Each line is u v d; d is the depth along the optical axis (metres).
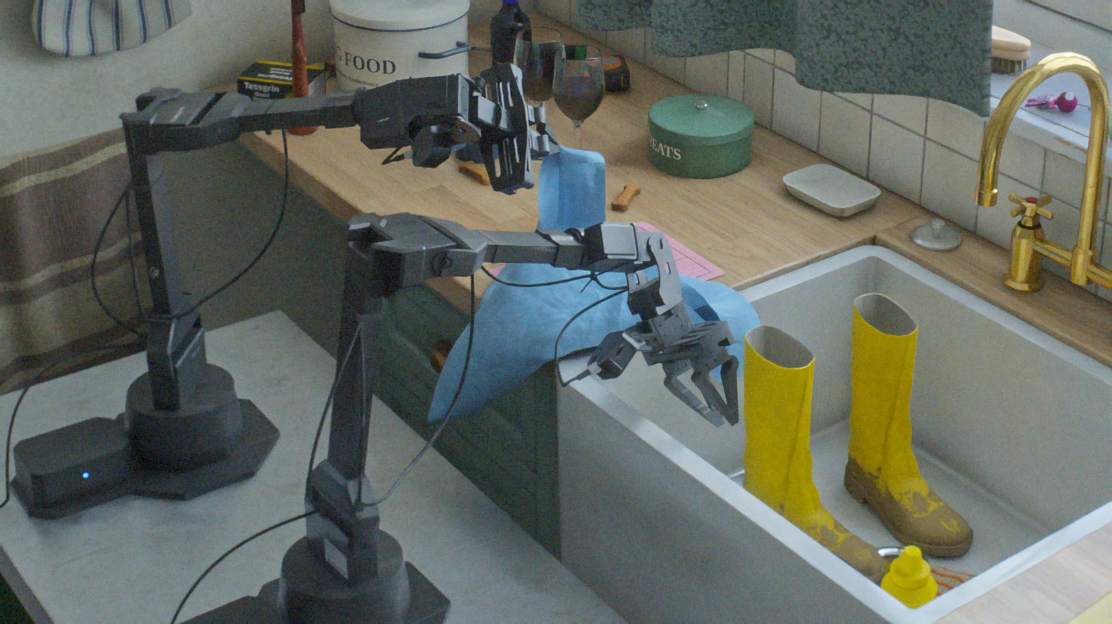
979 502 2.319
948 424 2.368
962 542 2.208
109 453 2.116
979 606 1.741
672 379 2.067
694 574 1.982
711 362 2.024
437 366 2.400
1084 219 2.215
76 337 2.704
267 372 2.388
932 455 2.403
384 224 1.838
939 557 2.213
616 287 2.072
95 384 2.346
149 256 2.109
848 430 2.460
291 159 2.599
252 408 2.293
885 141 2.550
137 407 2.154
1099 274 2.218
